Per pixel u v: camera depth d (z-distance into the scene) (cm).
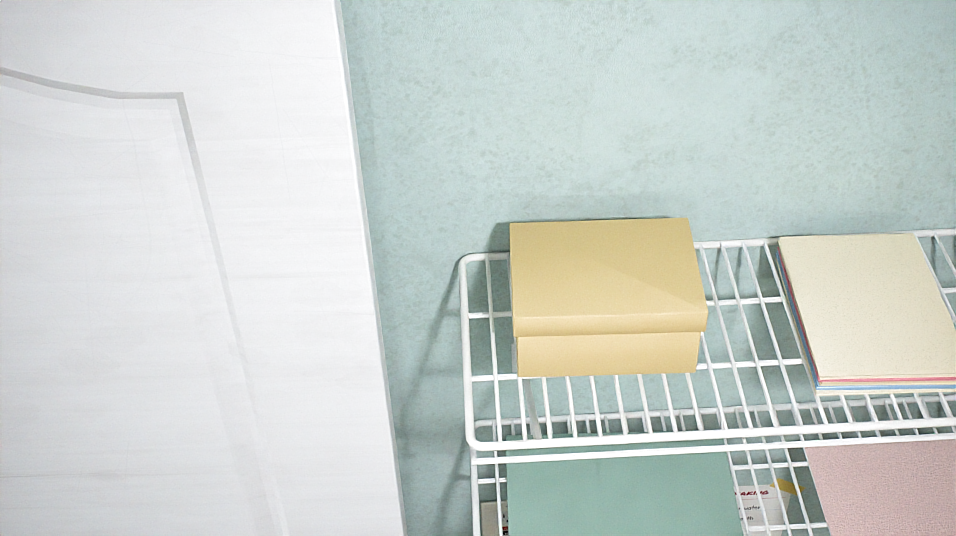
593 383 107.3
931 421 102.6
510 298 116.2
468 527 153.2
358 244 101.1
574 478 131.3
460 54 105.5
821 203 118.8
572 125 111.2
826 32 105.5
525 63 106.4
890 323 107.5
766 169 115.6
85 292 105.1
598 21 103.8
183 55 88.5
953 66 108.4
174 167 96.3
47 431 117.8
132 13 86.1
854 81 109.1
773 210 119.2
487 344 130.6
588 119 110.8
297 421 116.6
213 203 98.0
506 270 123.3
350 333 108.4
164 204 98.4
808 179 116.7
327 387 113.3
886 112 111.6
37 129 93.2
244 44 87.8
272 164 95.3
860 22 104.9
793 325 111.8
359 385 113.1
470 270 123.1
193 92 90.7
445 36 104.3
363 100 108.4
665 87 108.7
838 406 138.7
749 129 112.3
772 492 150.5
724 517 126.7
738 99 110.0
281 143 93.9
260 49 88.1
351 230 100.1
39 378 112.6
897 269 112.8
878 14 104.5
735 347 132.4
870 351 105.0
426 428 139.7
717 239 121.5
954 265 125.3
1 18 86.3
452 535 154.3
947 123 112.7
